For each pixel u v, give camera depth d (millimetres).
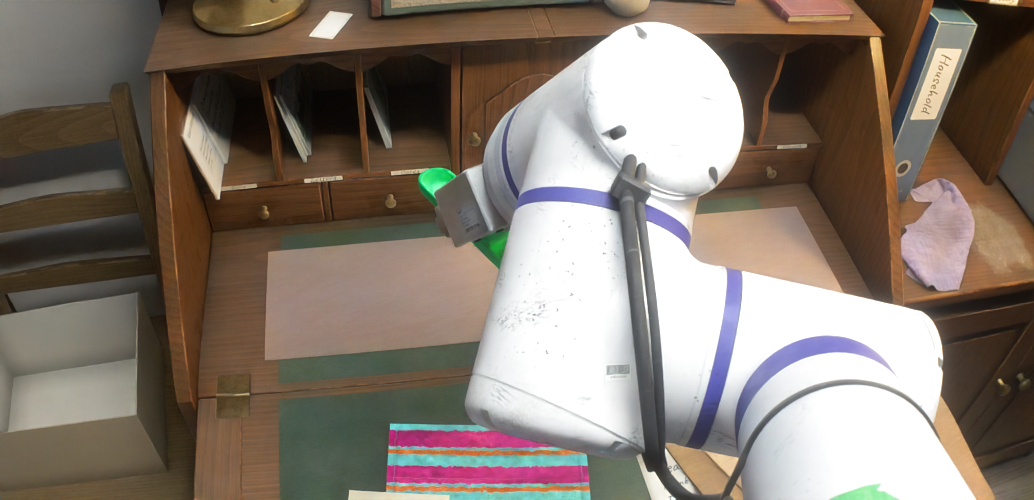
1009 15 1151
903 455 245
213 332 997
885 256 1051
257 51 916
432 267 1091
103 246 1388
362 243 1115
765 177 1225
